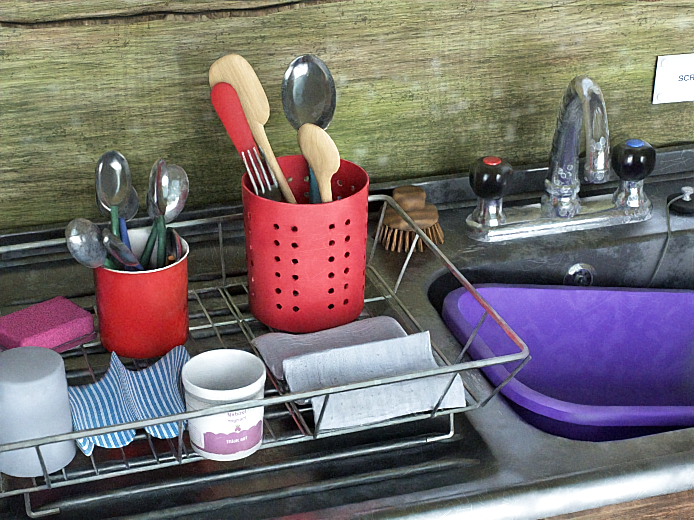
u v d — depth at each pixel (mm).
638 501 1315
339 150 1779
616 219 1763
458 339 1517
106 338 1432
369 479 1310
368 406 1331
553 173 1732
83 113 1664
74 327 1439
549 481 1288
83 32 1628
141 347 1420
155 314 1407
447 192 1803
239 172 1751
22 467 1250
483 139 1832
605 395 1691
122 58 1652
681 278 1769
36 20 1629
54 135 1664
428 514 1252
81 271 1665
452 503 1259
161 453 1339
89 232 1352
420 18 1745
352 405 1327
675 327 1711
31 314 1449
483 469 1329
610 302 1676
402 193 1698
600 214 1756
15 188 1676
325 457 1338
